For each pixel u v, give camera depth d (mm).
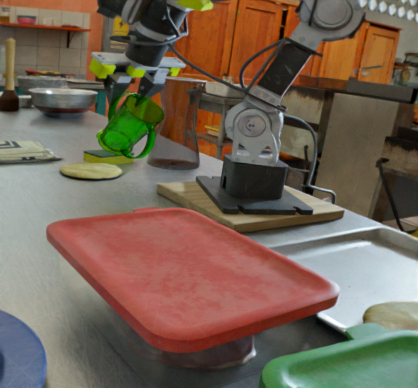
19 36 3914
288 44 599
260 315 274
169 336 245
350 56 5147
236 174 662
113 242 366
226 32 4268
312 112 2821
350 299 445
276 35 4550
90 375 304
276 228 630
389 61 5493
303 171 3025
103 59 632
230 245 383
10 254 474
